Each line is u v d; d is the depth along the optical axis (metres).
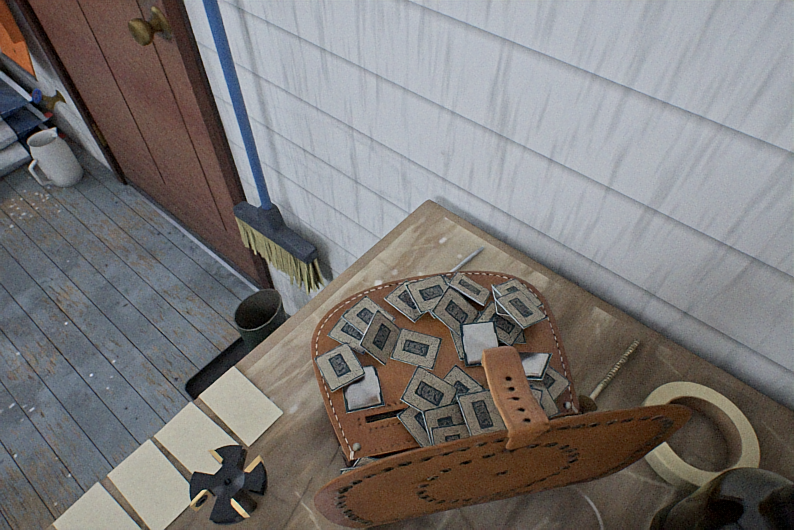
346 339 0.528
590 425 0.306
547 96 0.541
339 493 0.325
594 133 0.532
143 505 0.489
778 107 0.408
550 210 0.638
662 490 0.501
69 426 1.454
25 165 2.137
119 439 1.432
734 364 0.596
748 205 0.472
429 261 0.677
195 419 0.541
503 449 0.318
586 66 0.493
